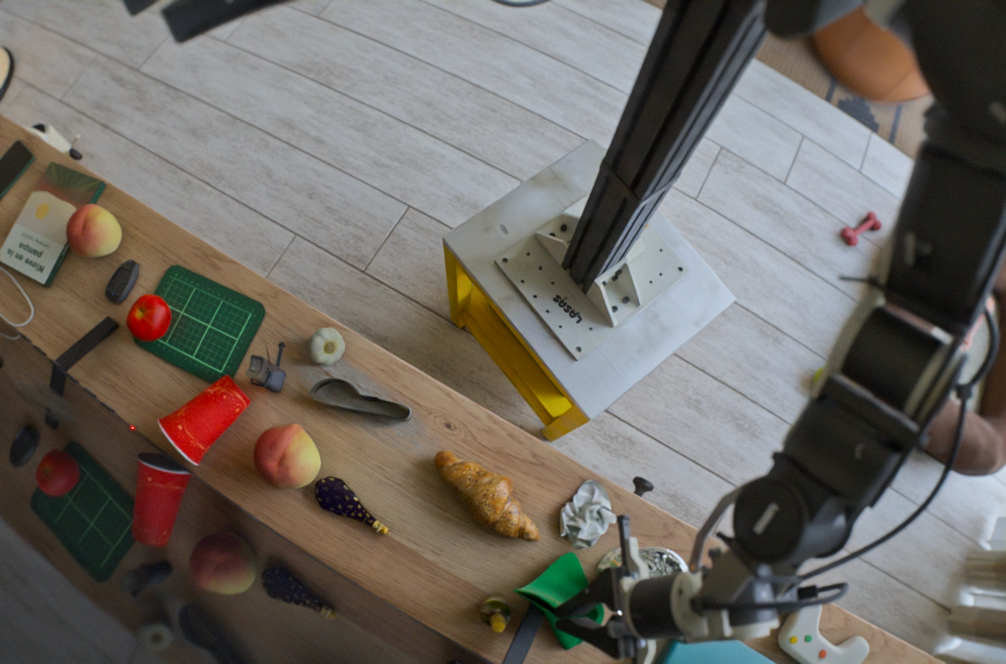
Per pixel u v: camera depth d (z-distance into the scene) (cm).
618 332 89.2
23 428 41.9
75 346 72.4
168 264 80.0
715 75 39.0
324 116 148.8
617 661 70.5
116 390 75.6
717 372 137.3
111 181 143.2
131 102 149.0
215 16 31.4
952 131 23.6
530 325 88.9
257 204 142.6
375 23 156.6
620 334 89.1
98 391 75.5
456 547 73.1
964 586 126.8
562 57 155.7
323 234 141.3
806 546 35.4
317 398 76.6
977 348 133.8
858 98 157.9
